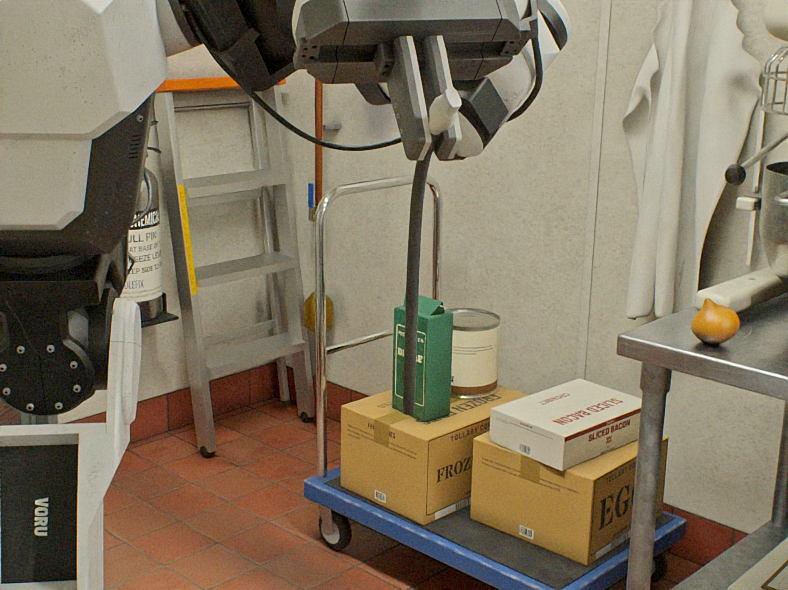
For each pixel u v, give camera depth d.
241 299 3.426
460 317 2.623
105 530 2.711
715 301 1.873
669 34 2.354
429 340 2.391
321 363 2.547
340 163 3.206
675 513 2.625
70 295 1.081
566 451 2.227
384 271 3.161
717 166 2.295
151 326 3.200
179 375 3.309
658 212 2.405
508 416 2.318
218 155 3.253
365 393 3.309
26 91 0.943
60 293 1.079
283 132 3.252
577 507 2.235
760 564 2.107
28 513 1.127
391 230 3.112
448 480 2.428
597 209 2.627
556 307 2.762
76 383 1.130
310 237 3.355
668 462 2.617
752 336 1.818
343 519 2.598
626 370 2.652
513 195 2.792
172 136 2.976
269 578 2.505
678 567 2.592
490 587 2.486
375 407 2.523
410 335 0.627
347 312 3.300
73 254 1.077
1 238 1.026
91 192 1.014
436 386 2.431
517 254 2.817
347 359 3.338
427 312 2.404
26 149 0.977
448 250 2.977
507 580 2.220
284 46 1.045
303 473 3.047
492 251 2.872
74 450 1.131
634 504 1.907
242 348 3.234
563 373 2.784
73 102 0.951
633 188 2.549
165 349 3.252
